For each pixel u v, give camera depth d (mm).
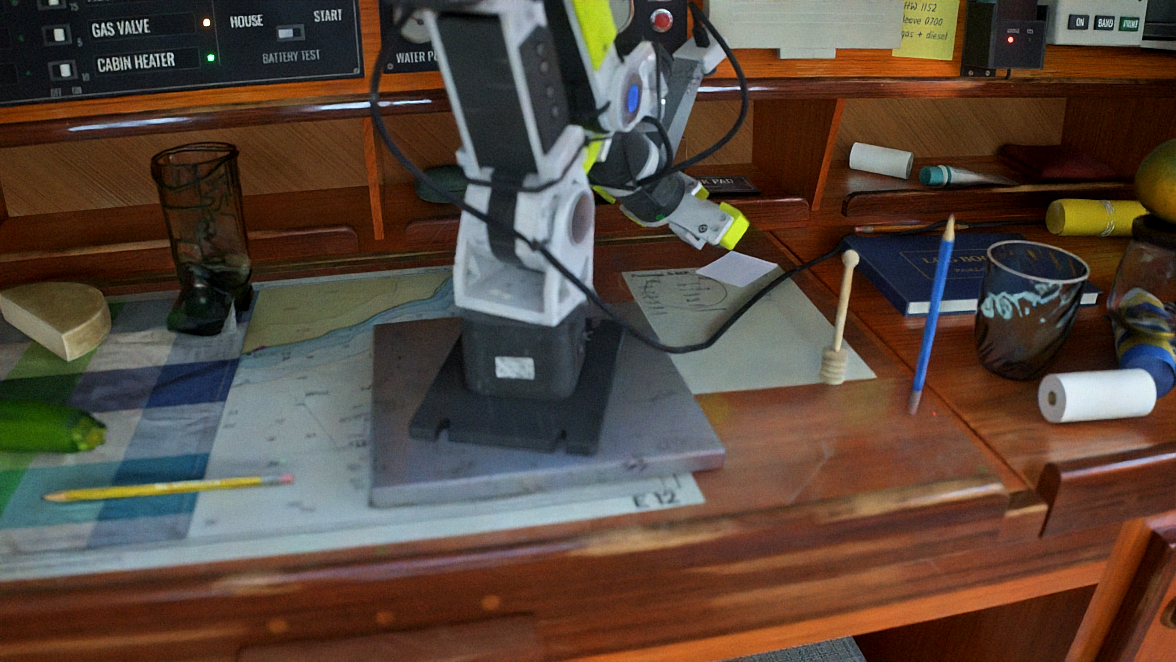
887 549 529
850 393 671
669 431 594
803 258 908
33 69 720
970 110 1245
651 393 637
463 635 476
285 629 466
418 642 471
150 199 1072
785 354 725
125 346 728
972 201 1044
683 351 669
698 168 1184
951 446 606
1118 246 954
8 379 677
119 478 563
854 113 1213
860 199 1012
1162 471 554
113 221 1018
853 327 769
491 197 568
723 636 566
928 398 663
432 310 797
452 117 1112
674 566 498
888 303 813
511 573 477
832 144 980
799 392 672
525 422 587
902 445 608
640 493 563
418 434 582
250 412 644
